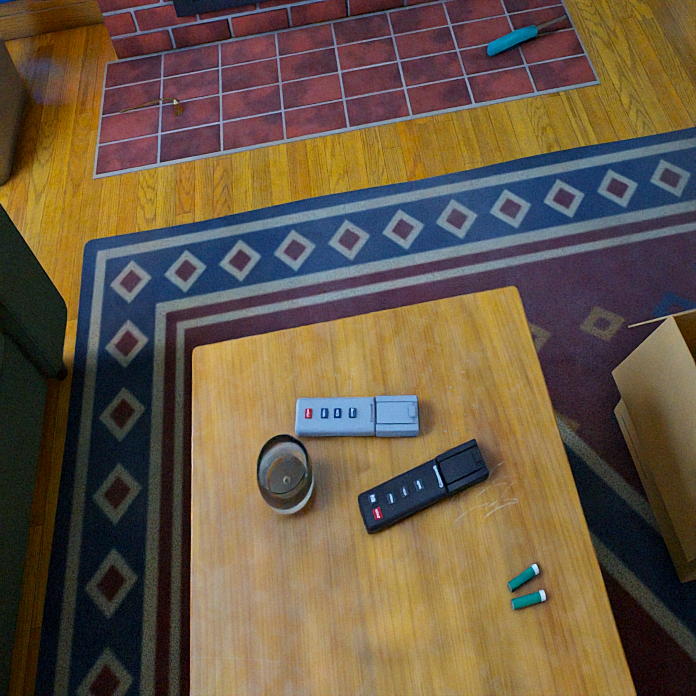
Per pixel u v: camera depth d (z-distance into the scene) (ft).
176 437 4.380
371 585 2.464
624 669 2.263
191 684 2.349
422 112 5.708
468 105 5.714
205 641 2.414
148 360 4.690
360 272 4.922
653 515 3.889
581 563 2.443
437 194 5.235
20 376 3.804
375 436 2.754
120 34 6.204
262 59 6.235
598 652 2.295
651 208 5.000
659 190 5.079
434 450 2.704
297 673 2.338
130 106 6.044
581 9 6.239
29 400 3.879
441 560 2.488
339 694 2.295
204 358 3.006
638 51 5.891
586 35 6.052
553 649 2.310
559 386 4.342
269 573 2.515
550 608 2.376
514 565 2.458
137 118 5.957
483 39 6.116
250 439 2.792
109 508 4.175
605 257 4.814
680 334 3.318
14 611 3.440
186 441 4.360
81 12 6.598
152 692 3.637
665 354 3.399
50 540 4.121
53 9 6.530
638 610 3.645
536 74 5.829
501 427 2.729
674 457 3.322
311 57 6.183
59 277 5.145
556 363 4.426
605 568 3.766
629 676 2.252
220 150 5.678
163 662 3.708
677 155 5.237
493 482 2.619
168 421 4.442
